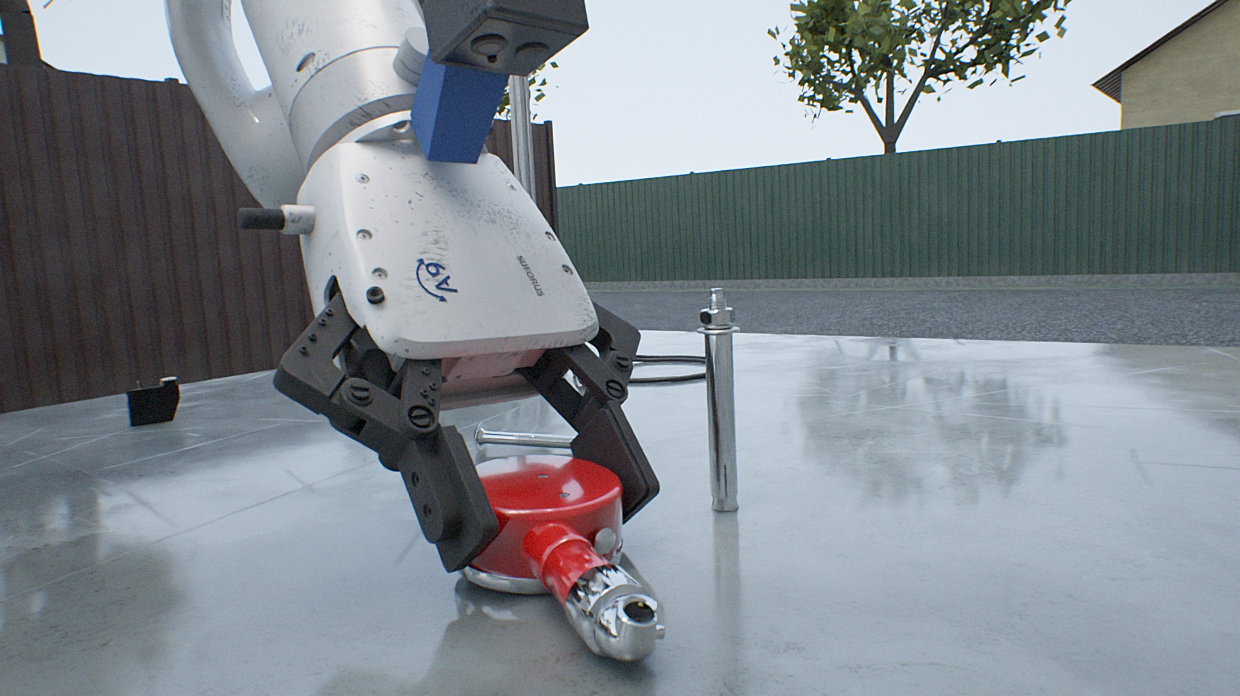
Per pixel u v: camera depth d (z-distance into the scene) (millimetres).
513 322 325
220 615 287
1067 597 268
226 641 267
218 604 296
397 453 294
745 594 282
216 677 245
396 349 295
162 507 417
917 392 606
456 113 328
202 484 456
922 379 656
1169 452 423
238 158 445
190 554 348
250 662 253
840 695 219
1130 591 270
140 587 315
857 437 486
